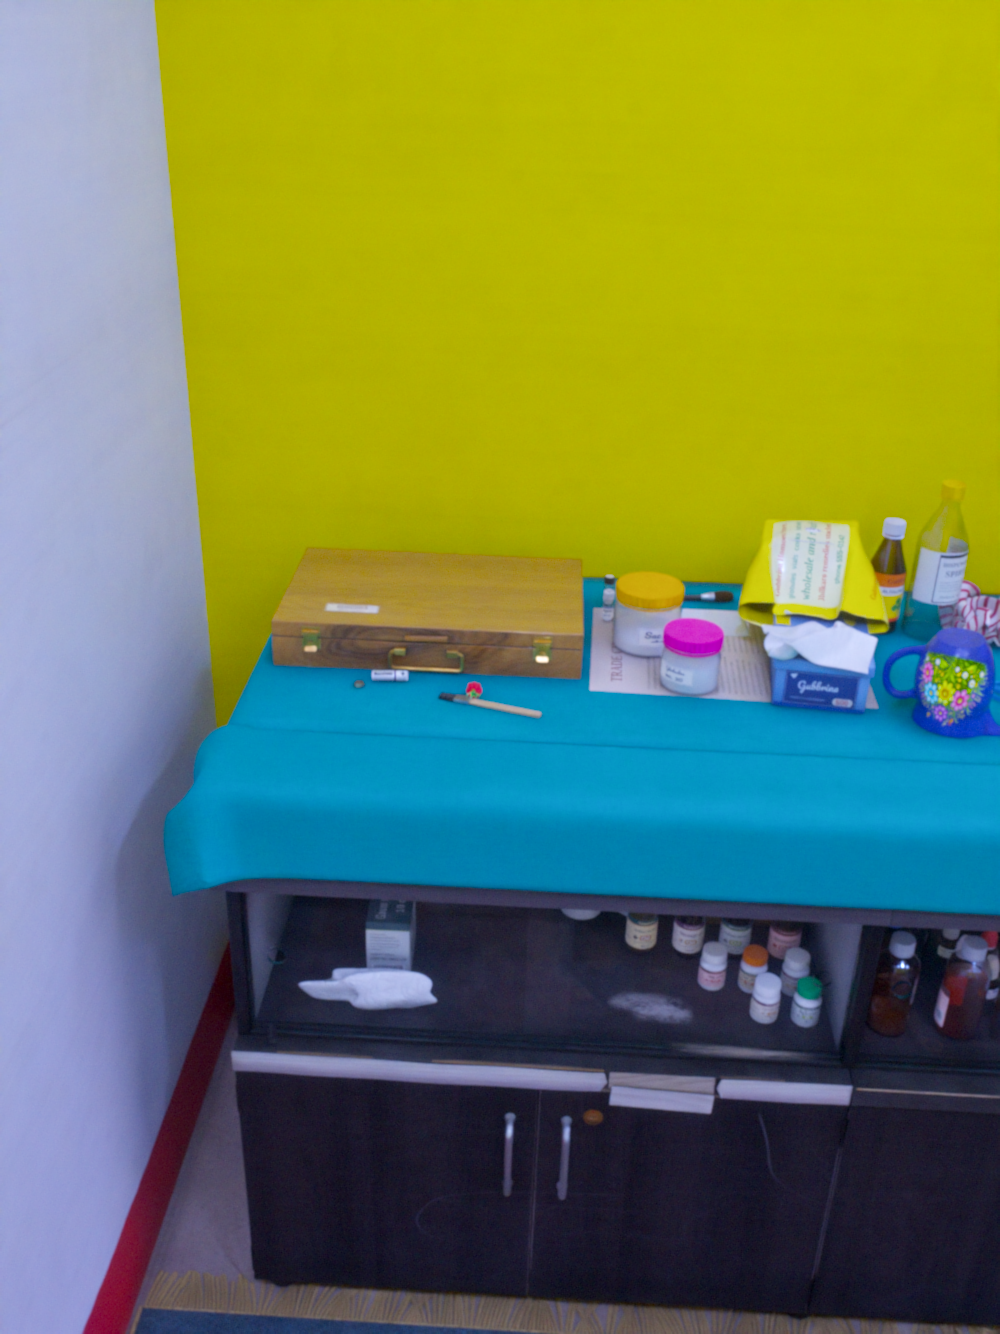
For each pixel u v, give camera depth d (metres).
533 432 2.009
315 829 1.528
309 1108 1.772
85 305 1.557
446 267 1.901
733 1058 1.735
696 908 1.570
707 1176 1.793
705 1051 1.744
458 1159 1.802
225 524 2.107
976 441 1.981
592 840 1.515
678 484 2.036
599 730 1.661
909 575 2.087
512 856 1.533
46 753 1.499
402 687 1.750
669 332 1.928
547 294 1.912
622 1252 1.873
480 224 1.871
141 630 1.832
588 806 1.505
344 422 2.017
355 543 2.110
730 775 1.575
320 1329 1.919
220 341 1.968
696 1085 1.718
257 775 1.542
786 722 1.692
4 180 1.316
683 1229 1.844
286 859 1.552
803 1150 1.761
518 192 1.848
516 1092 1.738
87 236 1.553
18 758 1.419
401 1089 1.746
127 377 1.722
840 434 1.986
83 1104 1.681
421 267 1.903
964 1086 1.708
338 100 1.804
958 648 1.628
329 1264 1.917
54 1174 1.588
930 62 1.745
